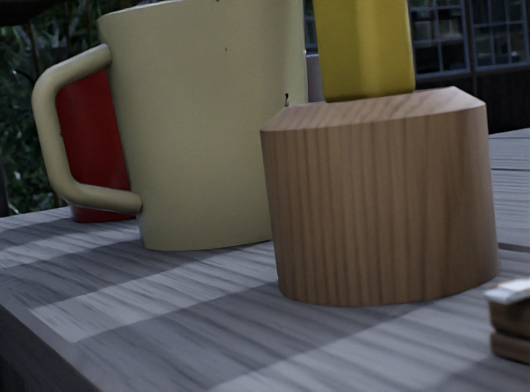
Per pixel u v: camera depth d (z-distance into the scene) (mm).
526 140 673
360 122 230
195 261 336
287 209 249
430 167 233
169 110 349
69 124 483
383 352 197
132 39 349
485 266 247
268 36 339
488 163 251
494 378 172
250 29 335
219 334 228
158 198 363
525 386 166
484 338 198
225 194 352
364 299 238
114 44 358
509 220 341
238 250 349
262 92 343
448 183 236
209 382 191
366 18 244
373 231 234
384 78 247
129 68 355
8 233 492
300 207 244
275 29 341
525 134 727
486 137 250
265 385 184
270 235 363
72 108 479
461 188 239
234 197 353
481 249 246
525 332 175
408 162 232
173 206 360
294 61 358
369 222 234
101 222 490
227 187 351
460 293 240
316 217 240
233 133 345
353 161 232
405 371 182
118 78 362
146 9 342
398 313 227
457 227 239
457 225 239
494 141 698
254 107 344
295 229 247
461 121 237
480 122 246
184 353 215
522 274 253
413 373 180
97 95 474
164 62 345
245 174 351
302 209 243
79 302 288
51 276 342
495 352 184
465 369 179
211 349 216
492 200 254
